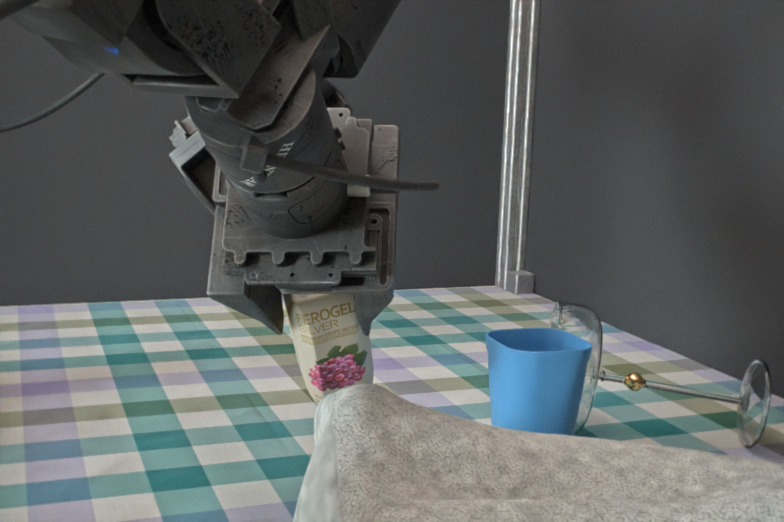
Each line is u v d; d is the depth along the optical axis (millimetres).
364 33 448
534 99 1315
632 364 1003
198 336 1050
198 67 384
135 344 1010
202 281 1229
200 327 1089
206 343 1024
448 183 1324
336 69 458
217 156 439
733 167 959
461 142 1320
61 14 347
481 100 1320
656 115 1070
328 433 482
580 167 1216
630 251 1123
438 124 1304
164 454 719
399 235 1312
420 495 457
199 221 1214
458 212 1337
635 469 512
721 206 977
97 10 345
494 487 482
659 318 1077
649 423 825
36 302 1163
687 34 1018
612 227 1155
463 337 1087
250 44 392
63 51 408
